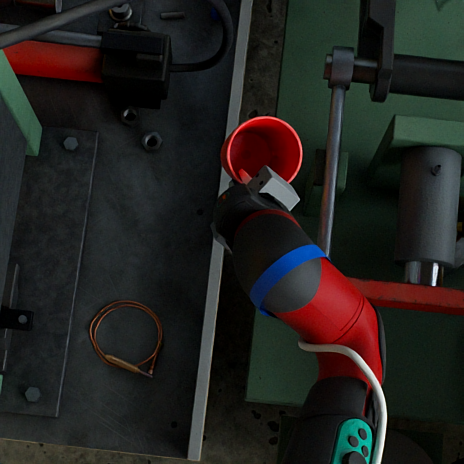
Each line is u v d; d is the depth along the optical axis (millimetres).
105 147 1733
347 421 1115
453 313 1591
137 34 1676
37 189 1690
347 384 1153
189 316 1671
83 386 1646
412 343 1785
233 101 1689
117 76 1663
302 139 1864
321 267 1175
